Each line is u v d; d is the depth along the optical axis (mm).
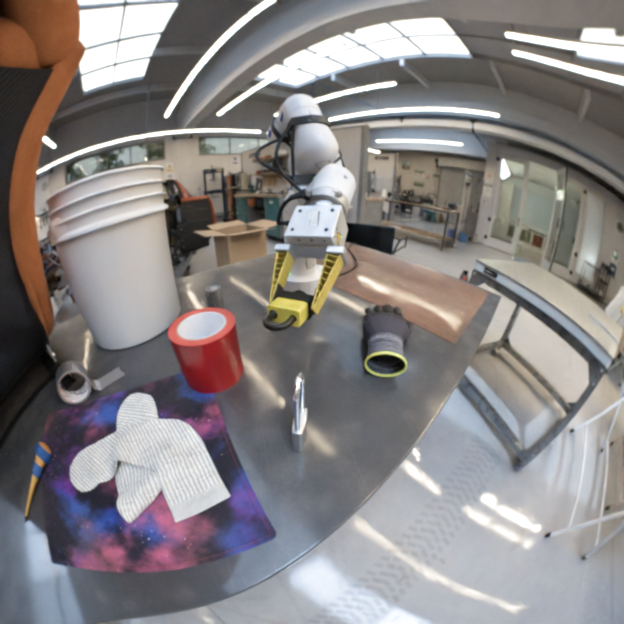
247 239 2046
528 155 3445
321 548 621
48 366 317
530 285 793
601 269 2736
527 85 1453
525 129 2457
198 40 1810
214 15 1118
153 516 175
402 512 726
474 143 5694
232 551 161
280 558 161
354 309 595
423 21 1168
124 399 318
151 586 89
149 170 342
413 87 3927
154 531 158
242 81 2489
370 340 420
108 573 71
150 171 346
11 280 160
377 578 489
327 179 357
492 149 4206
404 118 4529
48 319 297
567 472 583
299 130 367
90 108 2470
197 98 3446
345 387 375
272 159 4375
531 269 1047
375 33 2014
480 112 2780
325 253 354
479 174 7637
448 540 571
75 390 310
